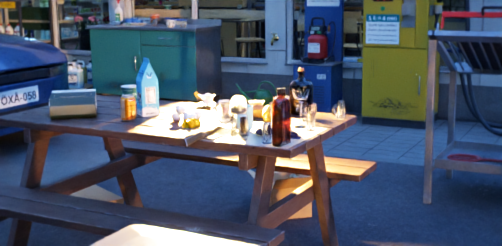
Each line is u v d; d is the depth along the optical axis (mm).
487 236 3707
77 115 3229
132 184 3973
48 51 5913
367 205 4237
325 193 3339
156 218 2748
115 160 3785
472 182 4680
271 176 2796
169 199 4405
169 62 7412
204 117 3223
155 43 7454
